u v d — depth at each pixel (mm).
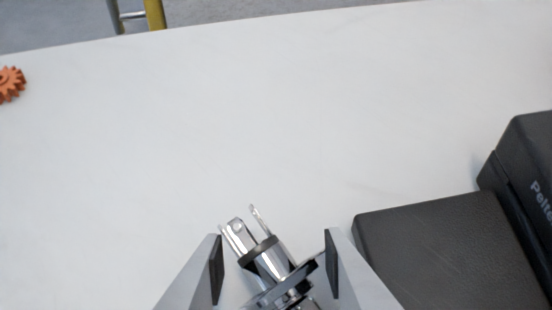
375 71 329
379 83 322
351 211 262
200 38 348
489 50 346
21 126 296
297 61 334
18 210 259
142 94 314
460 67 334
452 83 324
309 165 281
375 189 271
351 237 253
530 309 208
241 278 238
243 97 313
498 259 223
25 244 246
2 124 297
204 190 269
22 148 286
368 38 351
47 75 325
